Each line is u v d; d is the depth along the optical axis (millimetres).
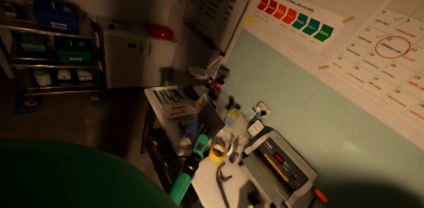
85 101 1817
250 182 886
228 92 1481
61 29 1261
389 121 723
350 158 851
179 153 839
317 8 861
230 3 1294
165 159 1382
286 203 832
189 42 1850
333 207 953
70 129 1521
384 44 697
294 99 1028
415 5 620
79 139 1487
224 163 898
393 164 732
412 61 646
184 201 1193
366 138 789
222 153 930
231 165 920
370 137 777
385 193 768
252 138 1166
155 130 1913
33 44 1347
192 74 1089
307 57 937
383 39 697
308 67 941
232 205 747
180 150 855
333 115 879
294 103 1032
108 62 1714
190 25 1721
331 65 854
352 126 823
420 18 615
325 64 874
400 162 714
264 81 1174
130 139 1695
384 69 709
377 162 772
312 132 976
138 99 2181
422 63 628
